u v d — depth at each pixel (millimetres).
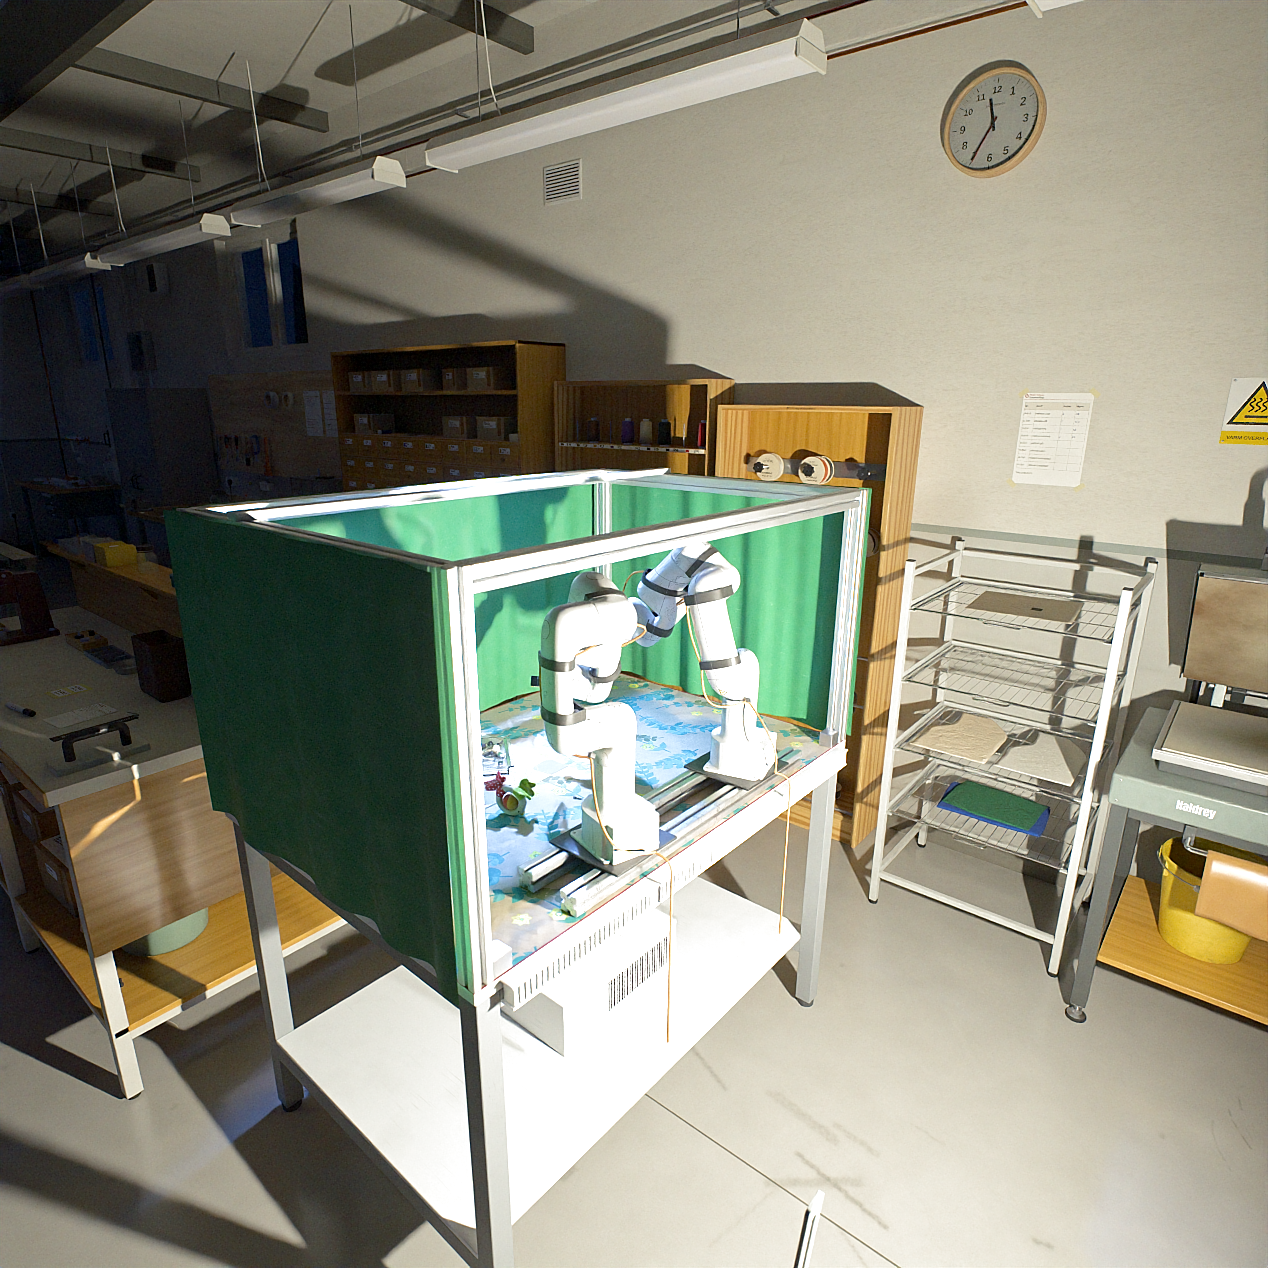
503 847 1595
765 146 3002
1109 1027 2251
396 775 1180
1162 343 2357
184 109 4575
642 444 3549
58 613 3129
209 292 6020
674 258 3364
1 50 4040
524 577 1112
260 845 1576
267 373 5663
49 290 8217
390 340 4727
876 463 2976
